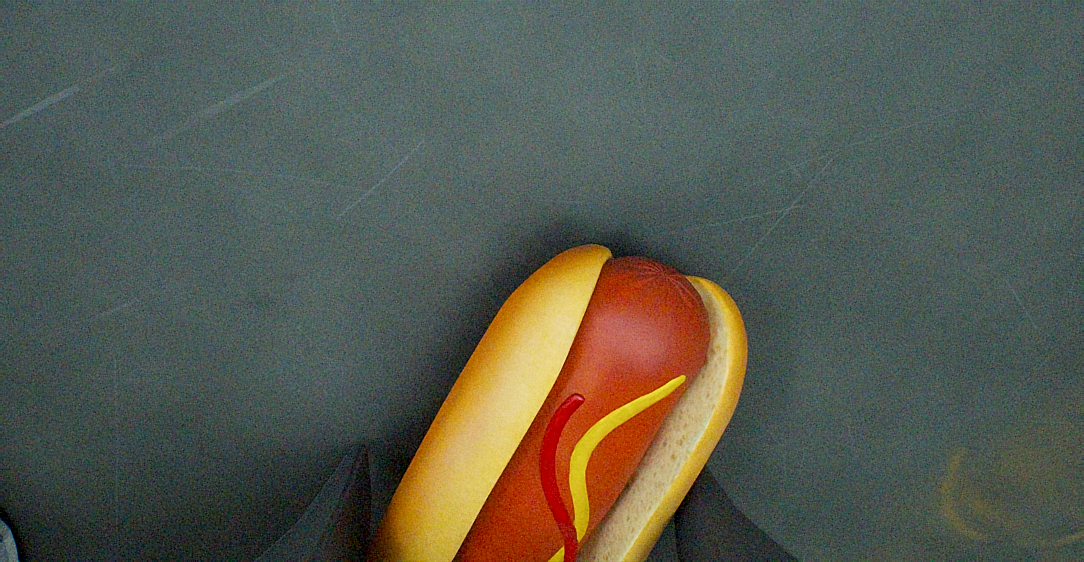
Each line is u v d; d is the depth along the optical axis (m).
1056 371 0.197
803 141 0.165
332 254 0.173
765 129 0.163
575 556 0.174
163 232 0.169
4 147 0.158
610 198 0.169
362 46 0.152
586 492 0.164
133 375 0.186
